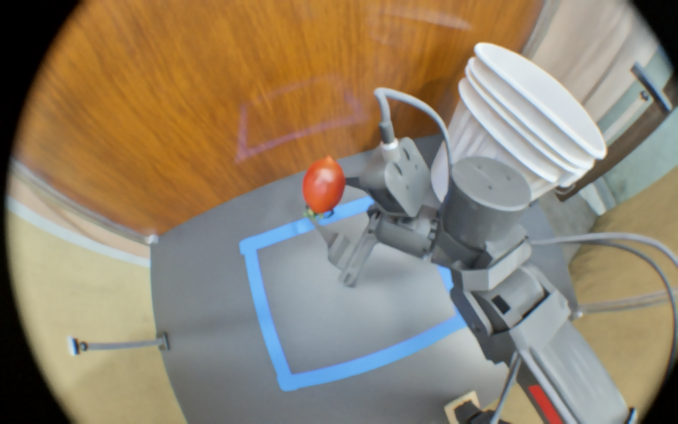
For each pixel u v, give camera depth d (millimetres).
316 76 284
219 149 333
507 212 88
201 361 315
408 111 443
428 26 228
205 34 133
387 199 130
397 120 464
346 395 306
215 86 215
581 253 1114
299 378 321
